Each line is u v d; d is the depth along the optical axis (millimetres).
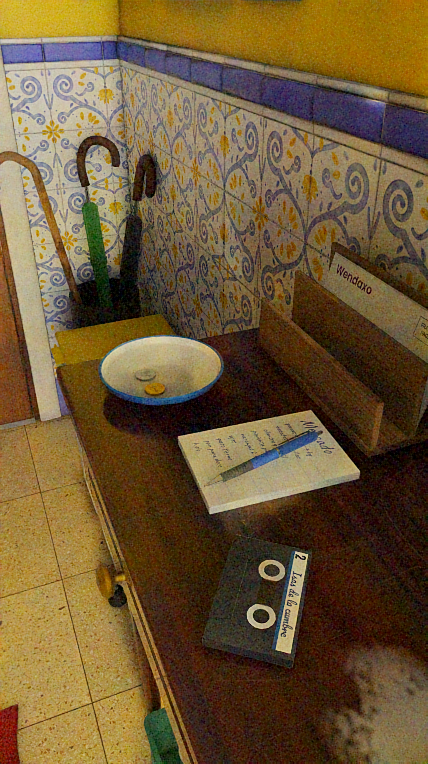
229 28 986
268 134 917
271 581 462
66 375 731
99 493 569
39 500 1717
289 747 369
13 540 1591
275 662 413
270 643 418
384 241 710
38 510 1684
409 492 558
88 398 689
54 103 1571
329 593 465
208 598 461
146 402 645
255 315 1102
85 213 1693
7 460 1864
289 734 376
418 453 606
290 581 462
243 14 932
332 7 725
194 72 1112
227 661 418
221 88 1025
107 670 1284
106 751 1145
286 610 441
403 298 642
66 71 1544
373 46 672
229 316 1222
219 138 1089
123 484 569
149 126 1457
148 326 1586
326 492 559
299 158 849
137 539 512
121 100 1629
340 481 568
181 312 1524
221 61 1010
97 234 1720
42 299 1826
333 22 729
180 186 1337
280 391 700
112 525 529
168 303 1617
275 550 488
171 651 424
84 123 1623
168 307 1625
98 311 1676
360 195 735
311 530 520
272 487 552
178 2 1161
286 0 794
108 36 1538
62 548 1568
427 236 641
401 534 515
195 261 1346
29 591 1455
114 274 1873
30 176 1639
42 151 1619
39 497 1727
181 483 570
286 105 836
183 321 1524
